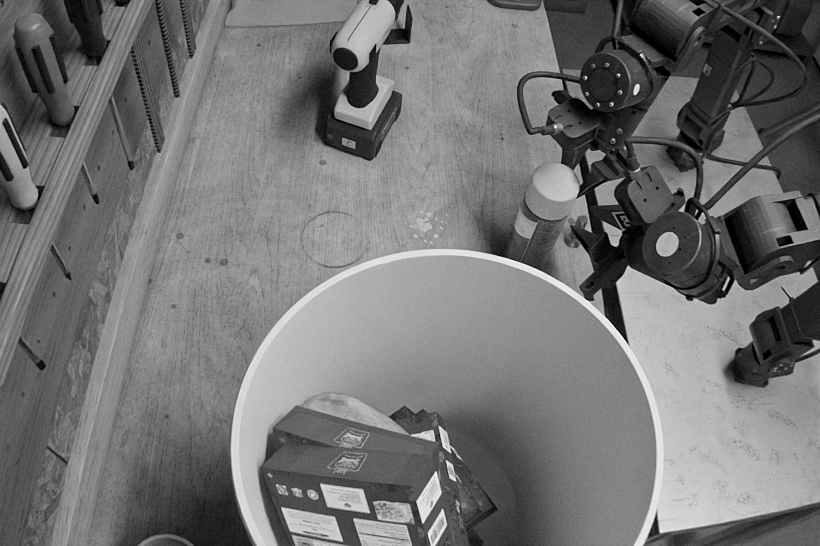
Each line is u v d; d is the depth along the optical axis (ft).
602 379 1.631
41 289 1.774
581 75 2.239
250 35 4.074
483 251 3.081
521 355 1.922
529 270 1.676
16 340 1.279
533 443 2.085
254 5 4.264
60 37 1.819
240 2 4.222
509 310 1.817
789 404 2.630
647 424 1.417
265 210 3.204
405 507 1.370
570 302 1.640
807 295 2.329
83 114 1.661
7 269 1.343
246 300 2.874
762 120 7.933
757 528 3.057
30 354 1.472
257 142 3.493
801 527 4.493
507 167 3.428
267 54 3.959
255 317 2.820
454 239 3.123
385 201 3.262
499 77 3.887
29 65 1.447
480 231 3.156
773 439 2.520
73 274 2.003
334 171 3.379
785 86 8.423
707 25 2.172
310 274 2.976
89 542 2.116
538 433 2.036
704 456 2.497
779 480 2.383
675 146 1.967
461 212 3.229
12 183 1.356
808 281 3.094
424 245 3.097
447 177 3.373
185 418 2.495
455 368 2.158
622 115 2.356
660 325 2.950
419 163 3.430
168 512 2.229
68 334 1.962
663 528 2.293
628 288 3.092
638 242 2.165
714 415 2.625
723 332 2.912
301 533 1.551
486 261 1.704
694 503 2.355
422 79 3.852
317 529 1.519
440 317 1.939
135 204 2.859
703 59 8.709
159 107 3.126
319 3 4.296
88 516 2.130
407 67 3.917
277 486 1.546
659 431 1.374
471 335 1.982
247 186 3.297
